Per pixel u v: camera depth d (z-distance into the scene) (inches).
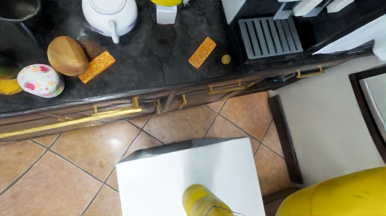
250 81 40.72
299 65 33.91
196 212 17.32
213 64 29.49
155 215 23.14
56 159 55.25
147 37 28.00
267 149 69.52
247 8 26.61
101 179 56.83
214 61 29.61
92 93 25.17
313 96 54.21
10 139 44.10
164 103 43.06
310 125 57.14
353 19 24.19
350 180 6.60
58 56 21.13
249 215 25.51
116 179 57.68
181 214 23.78
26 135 43.50
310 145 58.52
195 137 64.76
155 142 61.81
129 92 26.68
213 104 68.07
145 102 37.31
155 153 55.64
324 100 51.05
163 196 23.70
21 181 53.12
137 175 23.48
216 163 25.74
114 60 25.90
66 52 21.54
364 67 40.85
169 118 64.00
